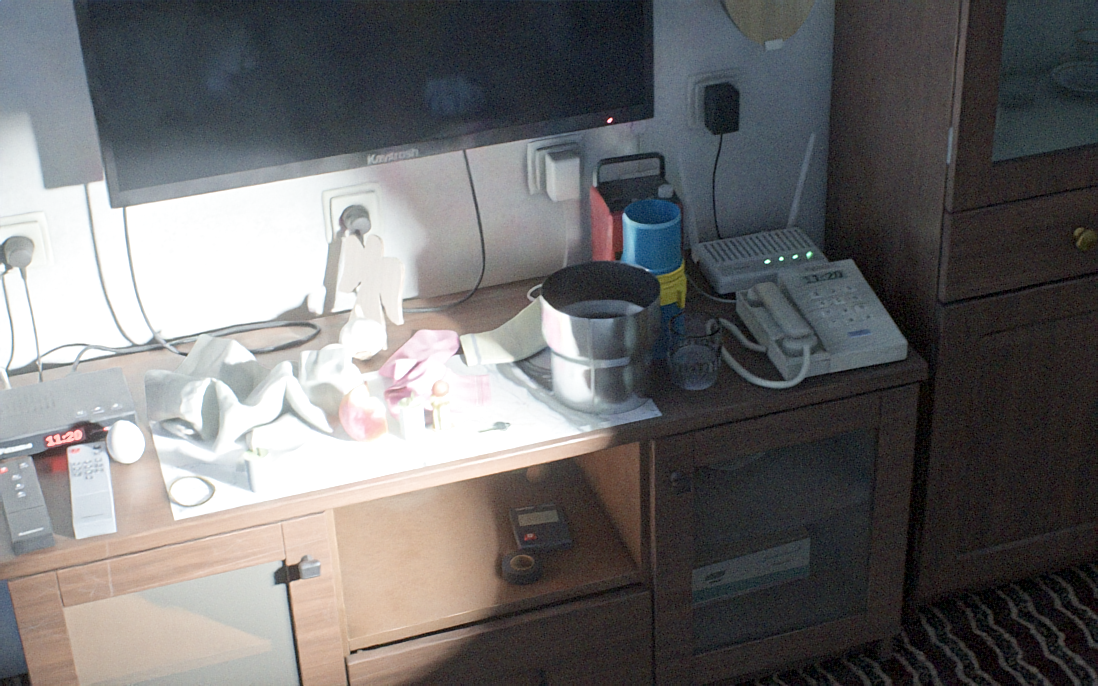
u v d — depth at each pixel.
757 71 2.651
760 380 2.394
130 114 2.266
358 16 2.300
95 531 2.162
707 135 2.676
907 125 2.471
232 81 2.288
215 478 2.255
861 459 2.636
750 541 2.704
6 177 2.368
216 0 2.232
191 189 2.341
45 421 2.312
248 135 2.330
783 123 2.708
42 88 2.326
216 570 2.226
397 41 2.333
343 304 2.618
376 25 2.313
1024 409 2.619
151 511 2.203
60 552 2.143
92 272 2.470
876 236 2.629
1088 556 2.885
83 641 2.356
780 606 2.705
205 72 2.271
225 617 2.388
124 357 2.509
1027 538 2.754
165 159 2.310
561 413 2.355
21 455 2.299
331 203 2.521
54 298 2.471
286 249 2.547
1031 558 2.772
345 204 2.526
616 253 2.500
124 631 2.371
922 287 2.521
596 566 2.485
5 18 2.269
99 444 2.293
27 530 2.144
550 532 2.526
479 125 2.428
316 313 2.611
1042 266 2.499
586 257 2.711
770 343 2.435
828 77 2.695
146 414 2.385
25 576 2.148
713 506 2.562
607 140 2.627
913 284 2.545
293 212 2.523
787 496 2.577
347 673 2.382
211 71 2.273
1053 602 2.815
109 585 2.187
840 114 2.665
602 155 2.636
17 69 2.304
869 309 2.476
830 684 2.673
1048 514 2.739
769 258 2.626
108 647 2.345
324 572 2.279
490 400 2.381
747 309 2.505
